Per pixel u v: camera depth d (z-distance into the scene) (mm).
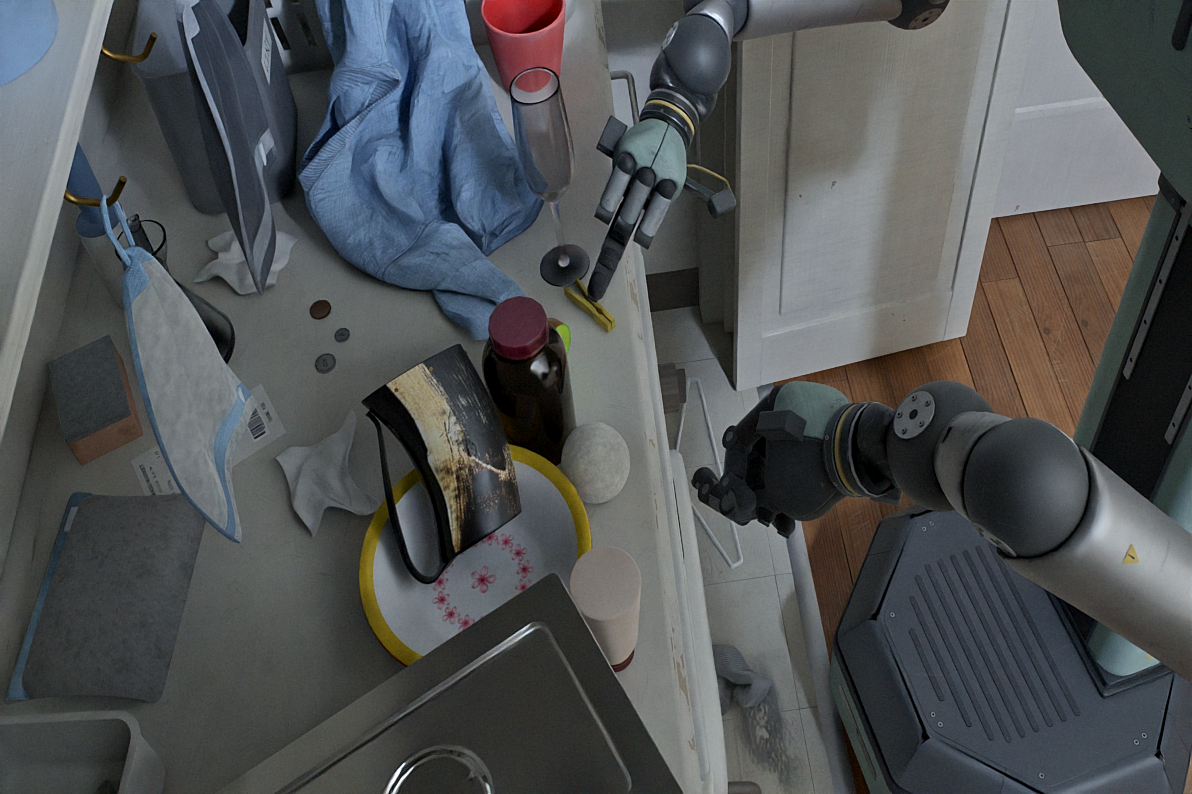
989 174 2058
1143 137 1005
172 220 1403
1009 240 2515
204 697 1056
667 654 1046
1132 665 1645
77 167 1202
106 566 1081
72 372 1229
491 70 1515
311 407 1230
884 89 1878
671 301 2456
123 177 792
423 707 783
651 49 2018
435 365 1053
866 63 1834
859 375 2345
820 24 1318
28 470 1212
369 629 1081
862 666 1771
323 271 1338
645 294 1361
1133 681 1673
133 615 1058
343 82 1280
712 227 2256
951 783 1654
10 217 718
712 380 2362
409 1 1297
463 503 1052
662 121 1177
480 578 1095
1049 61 2272
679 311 2469
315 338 1283
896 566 1810
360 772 761
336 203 1296
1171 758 1645
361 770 762
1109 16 988
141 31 1304
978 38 1848
